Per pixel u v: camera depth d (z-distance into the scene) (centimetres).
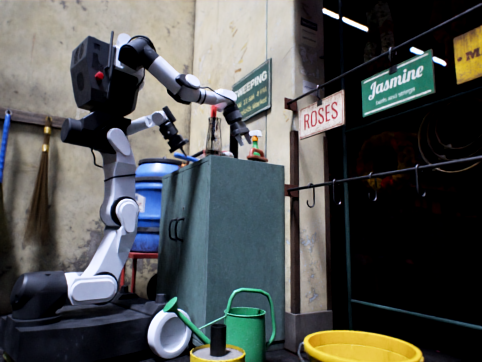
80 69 162.8
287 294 169.8
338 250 370.5
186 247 175.3
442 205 473.9
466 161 100.2
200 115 288.9
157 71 161.1
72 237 248.4
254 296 162.4
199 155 263.6
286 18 194.5
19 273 230.2
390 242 408.1
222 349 111.4
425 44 417.9
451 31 145.5
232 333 134.4
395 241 402.6
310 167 180.9
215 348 111.1
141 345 147.3
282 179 179.7
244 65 231.5
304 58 189.5
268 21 210.8
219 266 155.8
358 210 393.5
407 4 272.2
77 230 250.6
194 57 315.2
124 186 168.4
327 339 101.6
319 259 175.4
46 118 246.0
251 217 167.5
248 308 149.8
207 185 161.4
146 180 232.8
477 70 100.0
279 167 179.9
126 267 263.5
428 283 360.4
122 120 169.9
